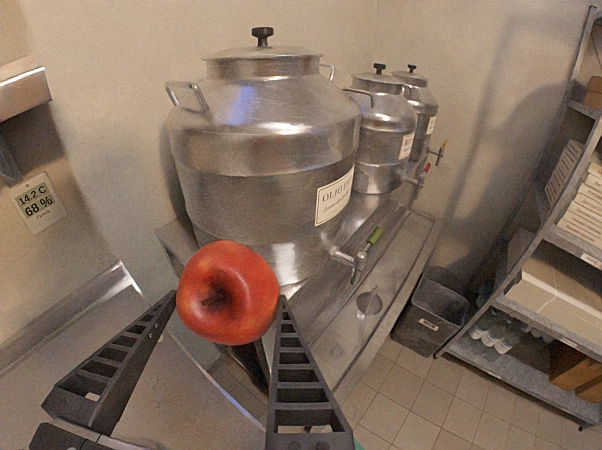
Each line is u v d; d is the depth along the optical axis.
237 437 0.337
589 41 0.499
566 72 0.626
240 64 0.315
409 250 1.126
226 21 0.517
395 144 0.679
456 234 1.353
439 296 1.219
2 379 0.294
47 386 0.325
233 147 0.314
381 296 0.930
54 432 0.053
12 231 0.318
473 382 1.110
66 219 0.416
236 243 0.168
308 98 0.338
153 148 0.536
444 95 1.037
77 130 0.373
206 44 0.513
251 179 0.344
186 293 0.142
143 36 0.390
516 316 0.812
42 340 0.396
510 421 0.893
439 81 1.016
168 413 0.351
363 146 0.689
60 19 0.249
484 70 0.857
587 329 0.634
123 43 0.366
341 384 0.676
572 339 0.660
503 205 1.092
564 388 0.832
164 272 0.712
